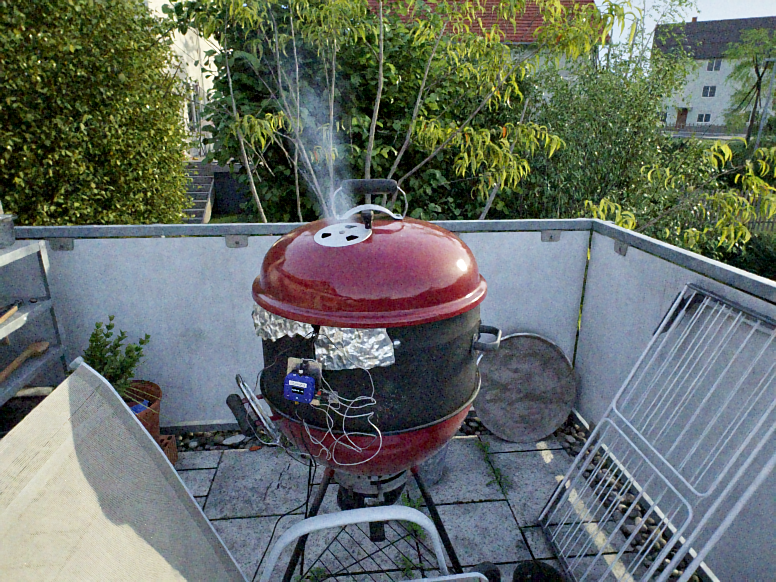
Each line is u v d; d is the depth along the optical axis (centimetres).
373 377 103.1
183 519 93.4
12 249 168.5
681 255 163.1
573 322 235.1
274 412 119.2
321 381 105.3
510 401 234.1
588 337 227.3
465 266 110.6
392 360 101.3
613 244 204.3
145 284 208.5
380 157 675.8
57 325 190.1
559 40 342.2
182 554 89.2
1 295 203.8
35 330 209.9
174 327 215.8
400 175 697.7
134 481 84.4
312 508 135.9
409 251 104.3
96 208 298.2
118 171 299.9
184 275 208.9
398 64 713.9
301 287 101.9
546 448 227.3
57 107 292.0
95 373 88.3
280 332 106.8
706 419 154.4
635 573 163.9
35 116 271.0
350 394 104.6
